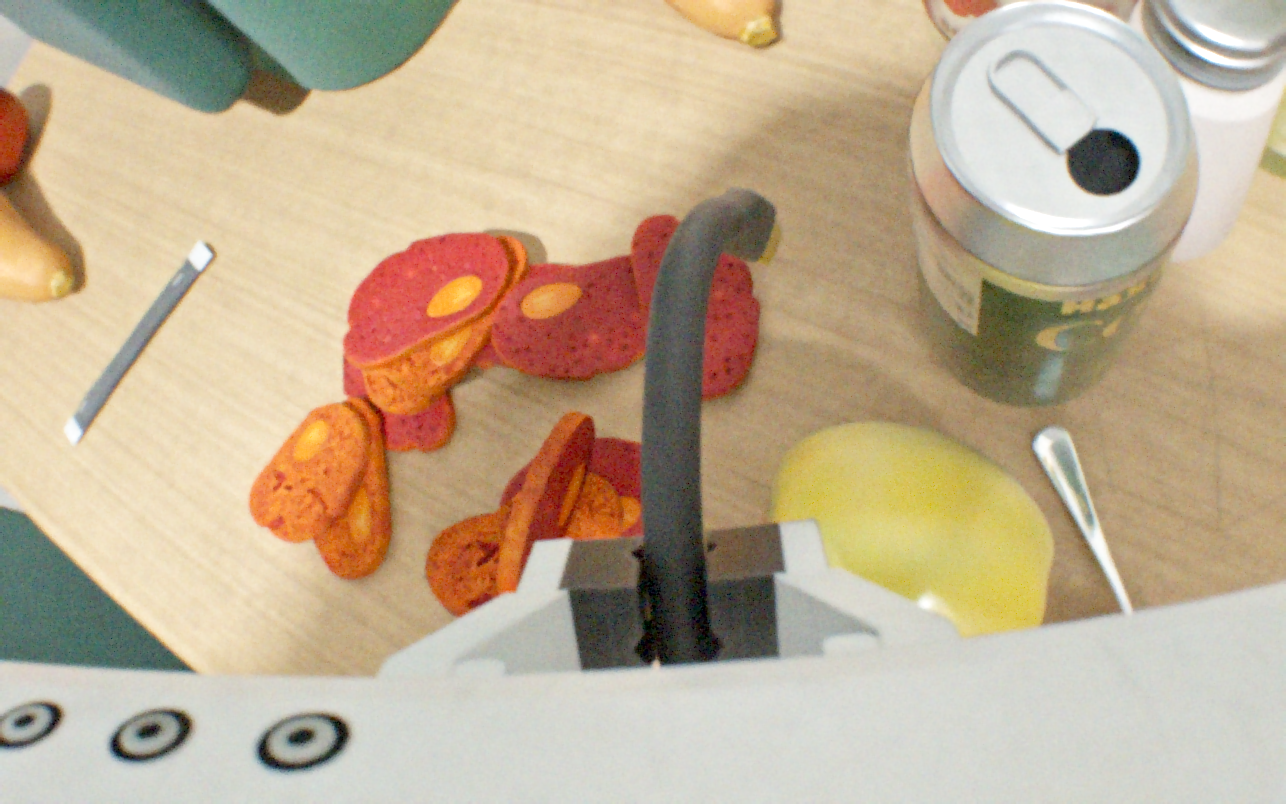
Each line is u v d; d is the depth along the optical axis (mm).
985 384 255
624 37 358
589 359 312
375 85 393
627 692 75
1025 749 60
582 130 352
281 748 70
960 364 255
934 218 190
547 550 124
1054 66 178
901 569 201
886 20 325
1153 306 269
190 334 390
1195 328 263
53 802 63
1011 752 60
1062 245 170
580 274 318
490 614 107
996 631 202
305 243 381
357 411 329
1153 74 171
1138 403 264
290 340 370
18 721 74
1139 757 56
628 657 115
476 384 337
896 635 90
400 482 336
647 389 122
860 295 302
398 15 366
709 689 73
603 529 291
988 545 204
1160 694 61
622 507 296
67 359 415
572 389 325
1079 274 174
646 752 67
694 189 331
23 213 463
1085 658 68
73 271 431
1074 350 212
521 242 330
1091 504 257
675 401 120
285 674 331
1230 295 261
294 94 409
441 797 64
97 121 460
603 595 113
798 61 332
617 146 345
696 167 333
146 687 81
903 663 73
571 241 340
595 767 66
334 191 384
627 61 355
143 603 361
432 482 332
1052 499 266
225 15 340
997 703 65
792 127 325
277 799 64
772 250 200
